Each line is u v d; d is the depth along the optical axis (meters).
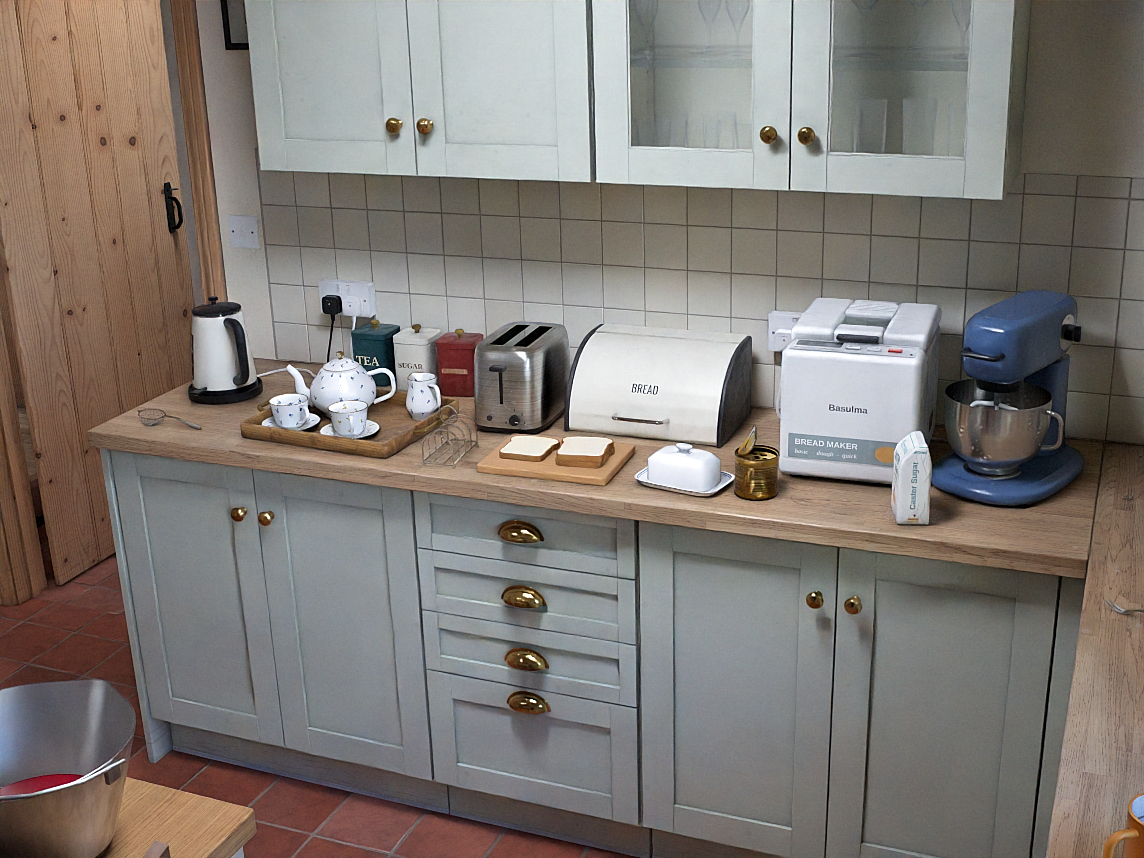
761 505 2.670
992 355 2.569
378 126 2.994
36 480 5.446
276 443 3.082
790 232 3.050
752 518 2.622
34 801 1.762
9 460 4.292
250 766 3.500
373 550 3.054
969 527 2.542
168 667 3.419
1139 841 1.543
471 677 3.059
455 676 3.071
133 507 3.278
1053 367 2.713
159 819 2.021
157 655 3.409
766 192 3.041
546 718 3.022
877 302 2.927
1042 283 2.878
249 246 3.608
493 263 3.354
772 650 2.754
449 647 3.061
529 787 3.093
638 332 3.159
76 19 4.307
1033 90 2.770
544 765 3.066
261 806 3.347
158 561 3.315
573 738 3.012
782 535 2.609
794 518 2.607
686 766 2.922
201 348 3.331
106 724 2.018
